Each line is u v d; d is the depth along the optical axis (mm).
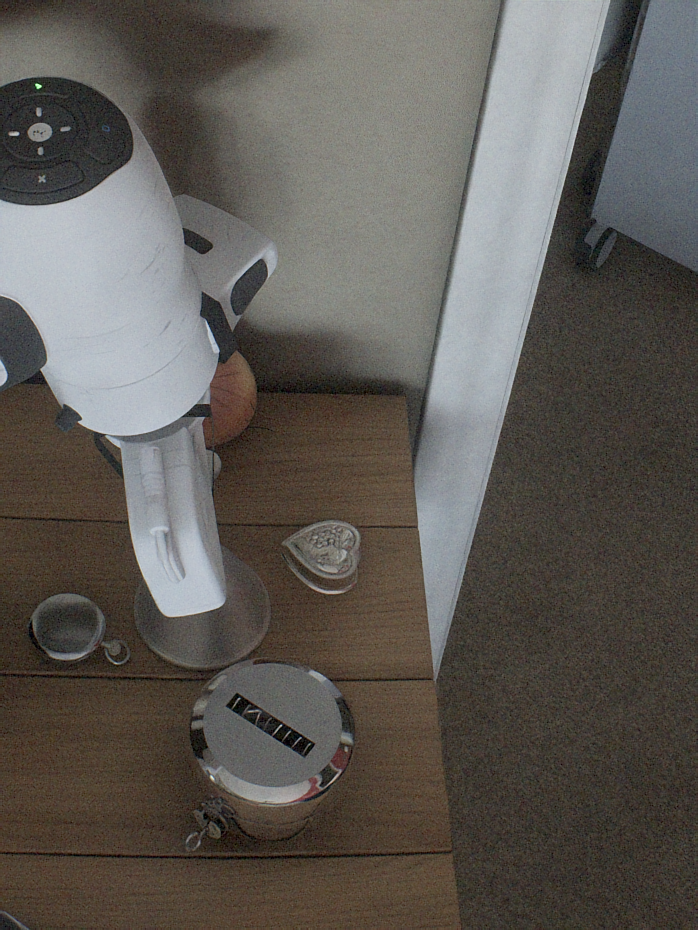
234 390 963
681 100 2054
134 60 851
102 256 567
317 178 934
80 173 549
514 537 1884
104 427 664
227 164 916
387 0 849
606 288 2275
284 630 898
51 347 606
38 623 850
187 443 702
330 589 925
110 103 579
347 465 1008
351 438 1027
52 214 543
